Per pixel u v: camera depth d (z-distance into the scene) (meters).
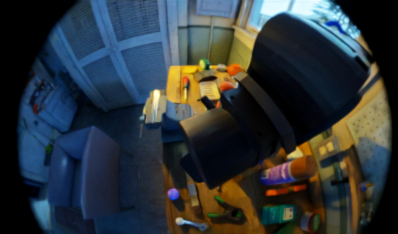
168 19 0.621
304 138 0.060
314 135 0.051
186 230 0.283
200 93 0.536
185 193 0.338
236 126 0.070
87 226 0.695
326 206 0.248
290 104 0.056
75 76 0.728
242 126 0.067
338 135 0.235
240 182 0.366
